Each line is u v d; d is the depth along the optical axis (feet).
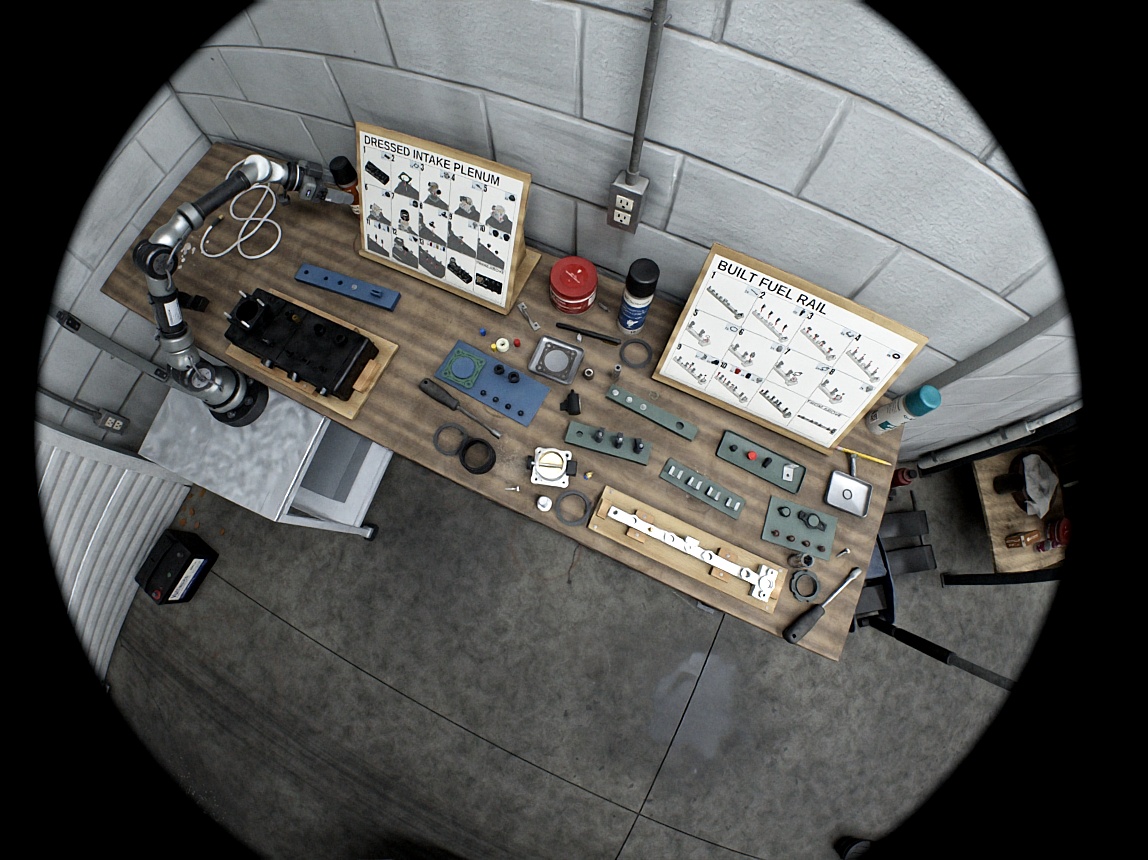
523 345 3.605
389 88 2.931
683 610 5.715
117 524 5.204
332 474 5.192
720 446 3.322
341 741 5.285
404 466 6.286
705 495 3.240
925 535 5.909
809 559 2.955
